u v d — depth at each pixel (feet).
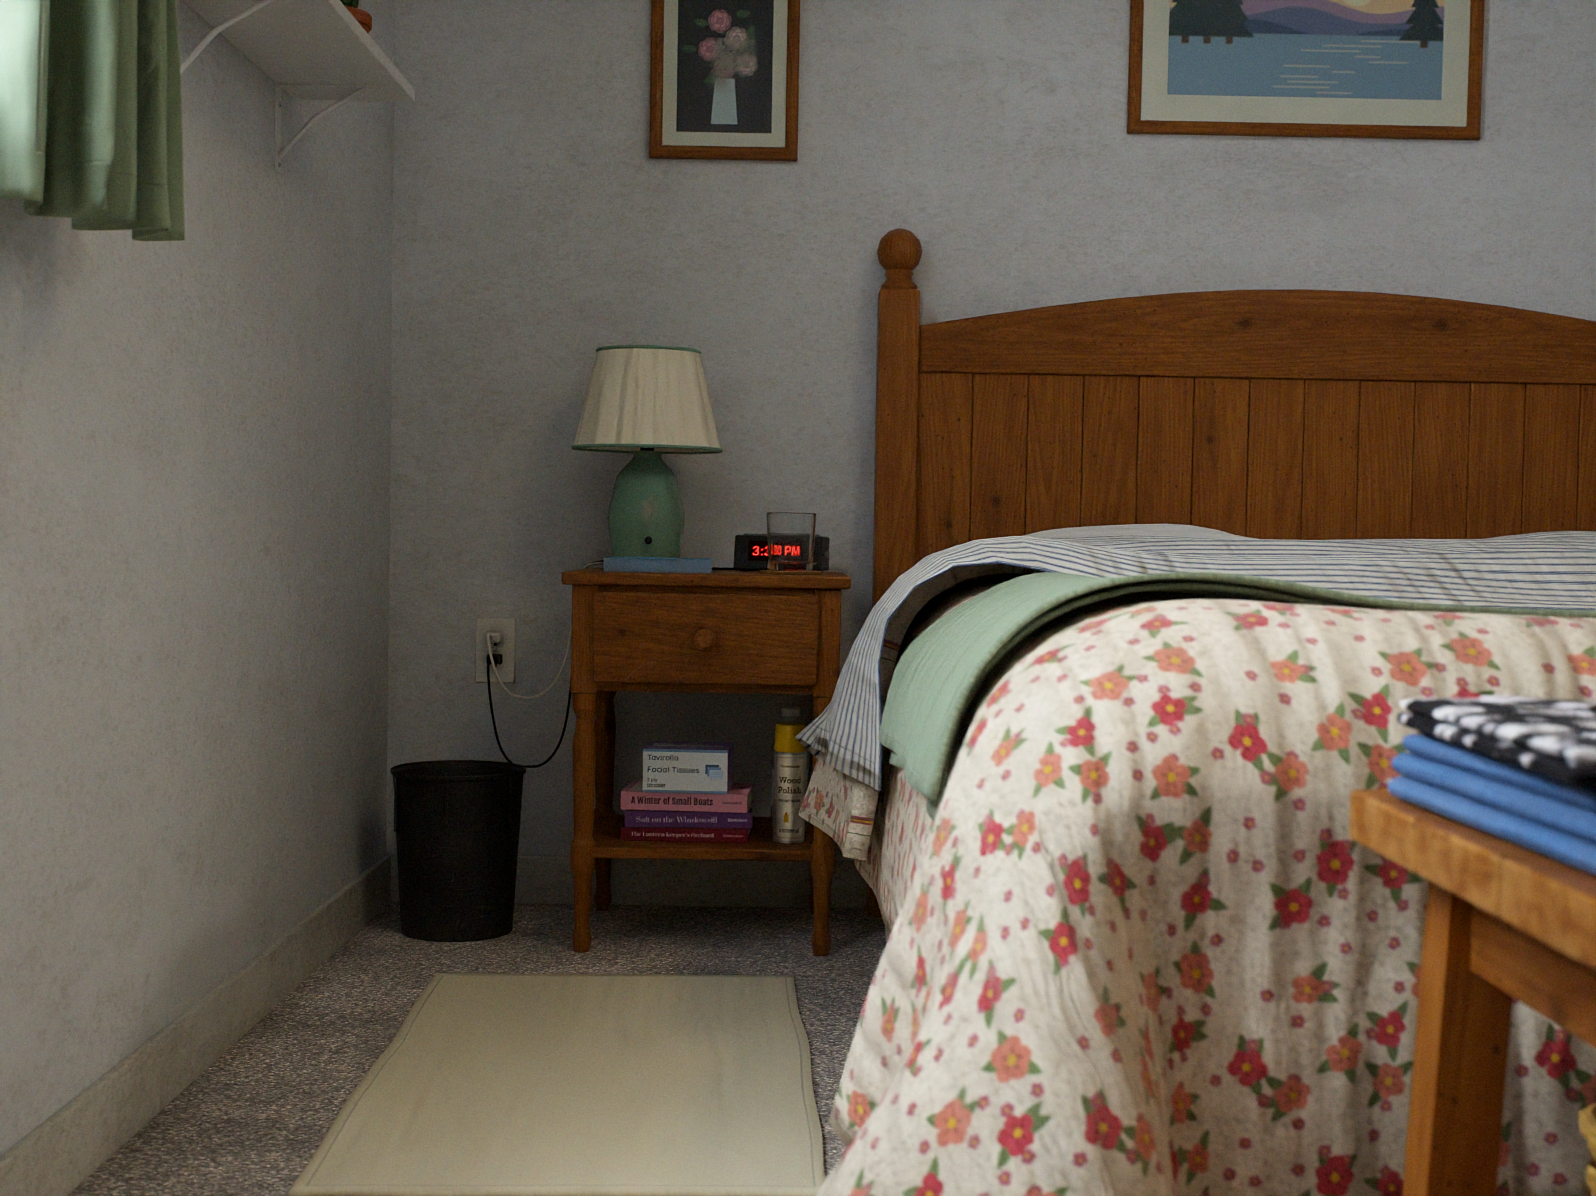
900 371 10.757
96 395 6.363
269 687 8.549
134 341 6.721
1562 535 9.686
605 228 11.007
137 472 6.775
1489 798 3.465
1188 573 4.894
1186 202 11.033
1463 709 3.702
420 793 9.974
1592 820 3.064
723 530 11.072
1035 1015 4.087
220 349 7.731
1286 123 10.984
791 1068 7.637
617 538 10.422
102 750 6.476
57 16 5.361
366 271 10.341
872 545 11.084
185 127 7.240
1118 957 4.213
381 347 10.750
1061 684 4.542
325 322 9.455
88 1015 6.388
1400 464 10.893
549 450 11.047
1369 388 10.877
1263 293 10.826
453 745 11.100
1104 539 8.961
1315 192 11.039
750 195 11.009
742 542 10.577
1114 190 11.027
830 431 11.059
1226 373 10.840
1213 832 4.335
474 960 9.602
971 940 4.302
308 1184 6.188
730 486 11.064
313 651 9.330
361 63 8.085
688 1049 7.945
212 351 7.625
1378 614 4.678
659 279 11.020
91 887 6.395
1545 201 11.053
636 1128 6.876
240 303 7.999
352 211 9.990
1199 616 4.663
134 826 6.808
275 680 8.647
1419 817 3.698
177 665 7.256
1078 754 4.366
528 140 10.986
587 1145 6.669
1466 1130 3.928
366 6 10.231
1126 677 4.470
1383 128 10.979
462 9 10.957
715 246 11.017
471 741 11.100
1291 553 8.347
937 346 10.819
